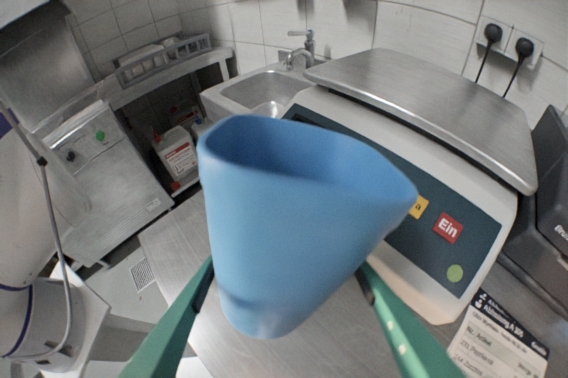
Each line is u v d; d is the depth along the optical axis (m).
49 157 0.186
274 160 0.101
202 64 0.886
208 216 0.056
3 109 0.090
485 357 0.106
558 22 0.113
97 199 0.820
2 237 0.108
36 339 0.142
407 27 0.371
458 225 0.131
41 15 0.463
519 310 0.124
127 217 1.003
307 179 0.105
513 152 0.125
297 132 0.095
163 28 1.132
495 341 0.112
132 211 1.010
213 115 0.623
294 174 0.104
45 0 0.265
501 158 0.121
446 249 0.132
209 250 0.217
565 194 0.085
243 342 0.156
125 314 0.898
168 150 1.126
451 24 0.290
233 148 0.086
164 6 1.032
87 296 0.276
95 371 0.644
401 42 0.408
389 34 0.417
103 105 0.657
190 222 0.242
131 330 0.386
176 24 1.175
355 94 0.201
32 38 0.498
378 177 0.075
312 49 0.545
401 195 0.058
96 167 0.750
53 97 0.778
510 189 0.127
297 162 0.102
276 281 0.058
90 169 0.731
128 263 1.110
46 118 0.777
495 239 0.115
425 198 0.151
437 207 0.145
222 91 0.612
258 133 0.094
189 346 0.653
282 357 0.146
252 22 0.739
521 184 0.107
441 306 0.119
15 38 0.415
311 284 0.059
